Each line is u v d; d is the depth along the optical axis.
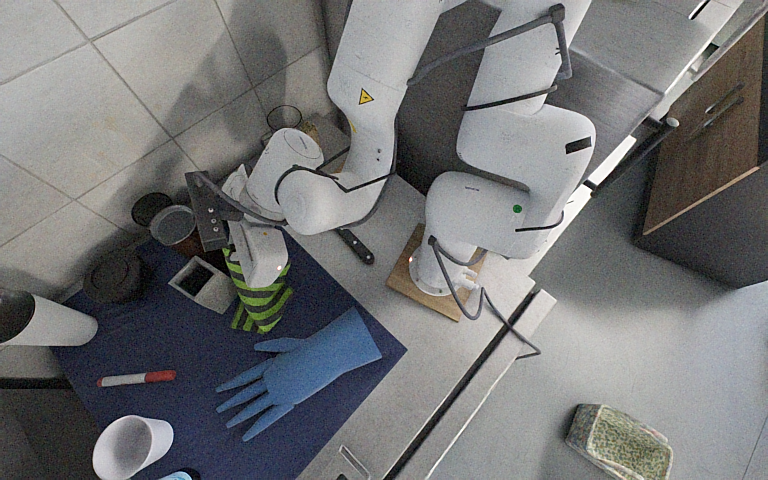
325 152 0.855
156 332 0.659
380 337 0.660
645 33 0.430
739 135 1.340
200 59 0.602
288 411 0.589
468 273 0.678
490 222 0.422
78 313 0.623
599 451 1.387
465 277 0.668
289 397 0.589
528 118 0.360
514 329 0.667
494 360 0.649
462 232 0.442
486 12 0.466
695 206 1.429
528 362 1.540
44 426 0.698
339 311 0.681
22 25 0.417
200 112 0.667
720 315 1.644
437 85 0.628
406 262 0.720
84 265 0.694
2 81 0.437
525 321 0.682
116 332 0.658
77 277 0.700
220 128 0.725
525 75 0.340
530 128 0.361
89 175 0.587
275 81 0.754
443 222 0.443
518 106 0.357
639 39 0.425
